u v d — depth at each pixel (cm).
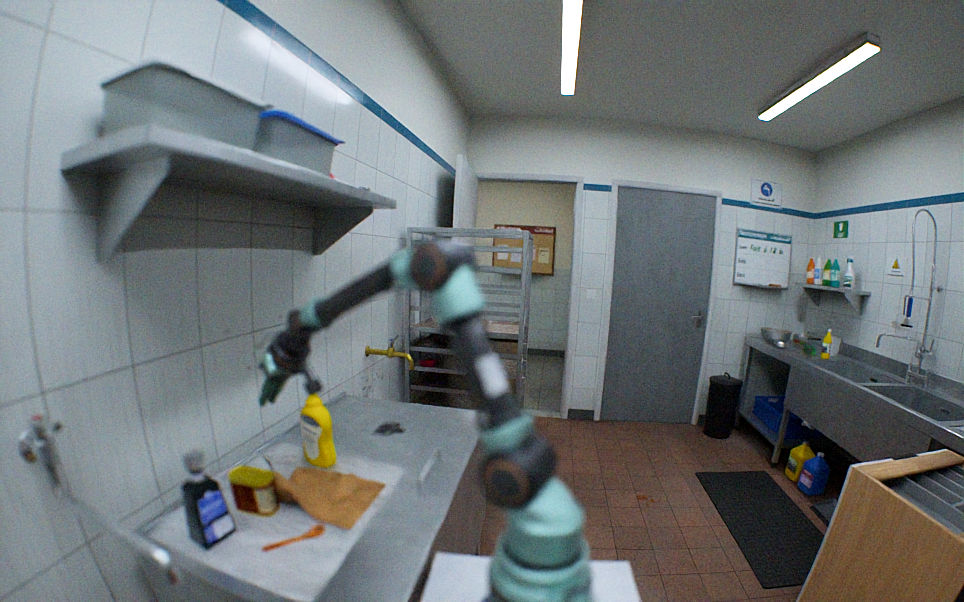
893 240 211.3
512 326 243.1
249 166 58.4
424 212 239.9
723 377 324.1
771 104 223.7
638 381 353.6
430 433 116.7
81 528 43.2
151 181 45.7
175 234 67.8
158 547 34.9
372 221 170.0
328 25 108.4
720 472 260.5
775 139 296.1
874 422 160.1
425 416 129.2
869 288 238.9
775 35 149.8
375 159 164.5
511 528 44.1
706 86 226.4
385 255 188.3
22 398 35.4
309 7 95.8
